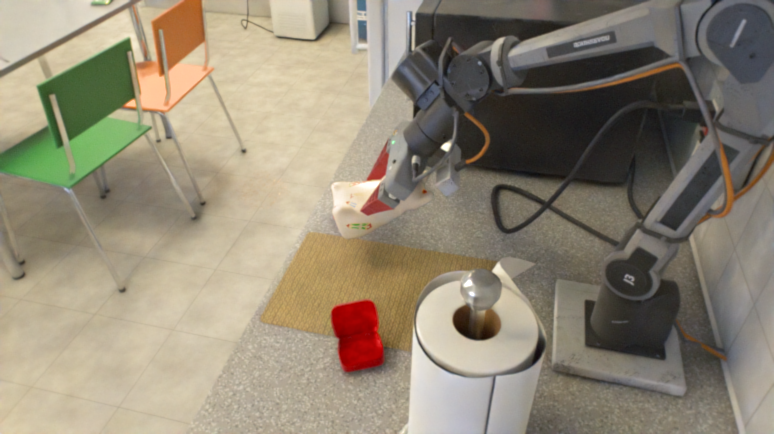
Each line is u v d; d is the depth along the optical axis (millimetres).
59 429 1670
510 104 971
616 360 708
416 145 753
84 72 1790
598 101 930
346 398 690
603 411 672
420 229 939
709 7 519
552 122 972
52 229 2393
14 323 1991
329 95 3337
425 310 484
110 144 2063
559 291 801
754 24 454
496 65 632
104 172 2539
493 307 486
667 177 1046
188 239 2330
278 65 3681
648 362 705
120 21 4347
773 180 663
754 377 640
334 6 4213
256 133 3000
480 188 1028
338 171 1077
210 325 1968
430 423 497
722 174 505
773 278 629
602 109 937
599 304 717
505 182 1041
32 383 1796
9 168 1938
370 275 852
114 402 1737
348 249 899
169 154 2847
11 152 2031
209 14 4454
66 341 1924
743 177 727
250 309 2024
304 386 704
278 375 717
